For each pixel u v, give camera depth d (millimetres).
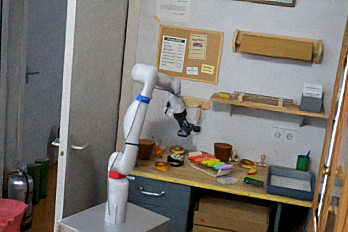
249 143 3285
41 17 4615
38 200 4379
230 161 3229
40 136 4979
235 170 3069
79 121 2708
